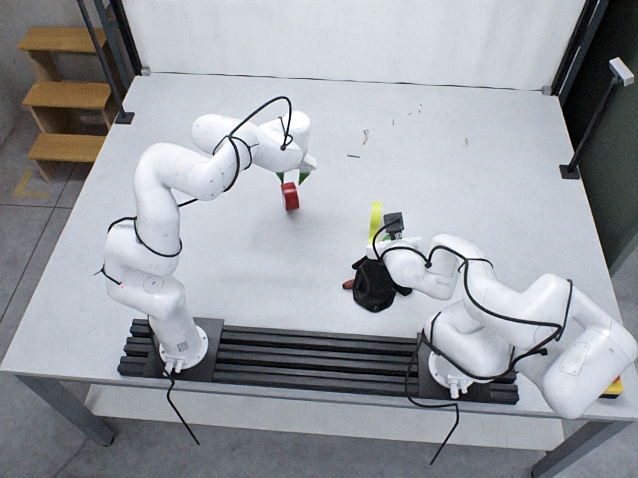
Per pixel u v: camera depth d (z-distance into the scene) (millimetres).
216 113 2024
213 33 2022
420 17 1904
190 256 1628
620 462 1979
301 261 1617
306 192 1784
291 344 1418
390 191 1786
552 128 1974
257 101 2066
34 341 1457
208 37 2037
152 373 1354
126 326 1485
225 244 1655
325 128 1973
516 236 1673
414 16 1905
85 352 1438
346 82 2136
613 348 841
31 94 2634
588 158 2458
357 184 1805
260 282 1572
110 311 1514
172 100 2071
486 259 1033
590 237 1670
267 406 1874
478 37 1947
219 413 1859
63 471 1962
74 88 2661
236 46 2060
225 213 1730
